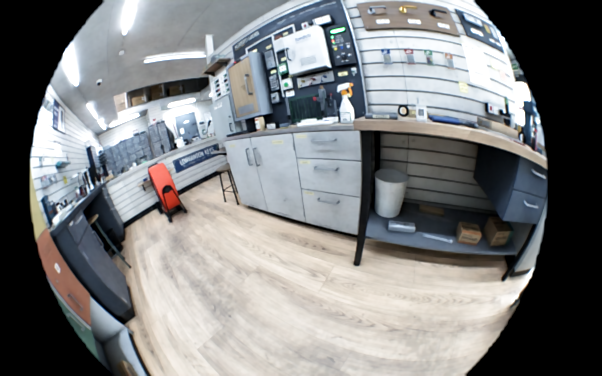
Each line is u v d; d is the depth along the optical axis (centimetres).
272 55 108.2
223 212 179.5
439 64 49.1
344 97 75.6
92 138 184.9
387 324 48.1
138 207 191.3
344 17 65.3
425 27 38.4
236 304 75.4
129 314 45.5
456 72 42.9
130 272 89.0
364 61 80.3
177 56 161.3
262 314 68.9
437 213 79.6
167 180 160.2
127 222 172.6
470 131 27.0
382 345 38.6
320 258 101.5
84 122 120.0
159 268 100.2
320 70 96.8
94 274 31.6
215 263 108.1
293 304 73.3
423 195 94.0
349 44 74.2
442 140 71.3
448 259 63.4
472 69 31.4
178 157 249.2
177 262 108.6
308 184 108.8
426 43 46.6
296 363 40.8
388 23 53.1
